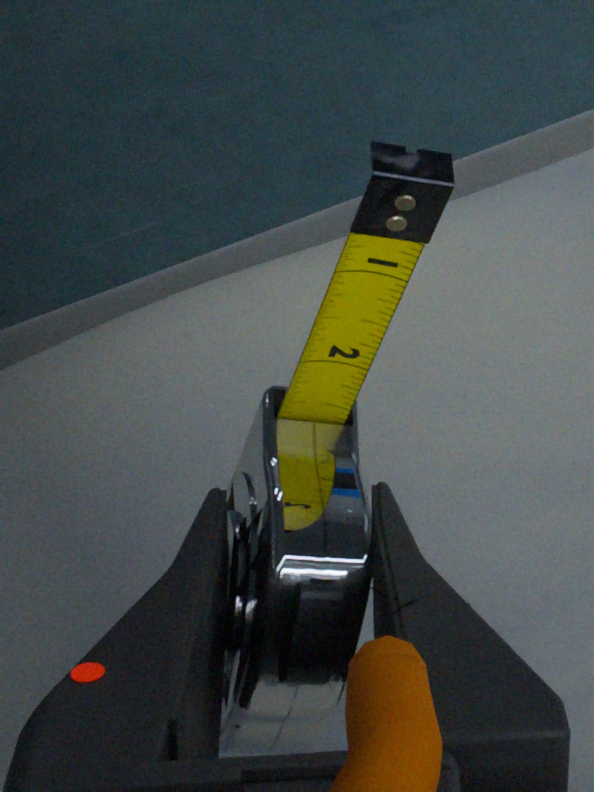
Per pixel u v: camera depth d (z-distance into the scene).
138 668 0.237
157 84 1.649
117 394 0.475
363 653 0.147
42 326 0.497
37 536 0.449
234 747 0.289
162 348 0.487
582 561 0.492
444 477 0.497
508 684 0.238
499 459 0.505
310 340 0.279
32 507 0.452
